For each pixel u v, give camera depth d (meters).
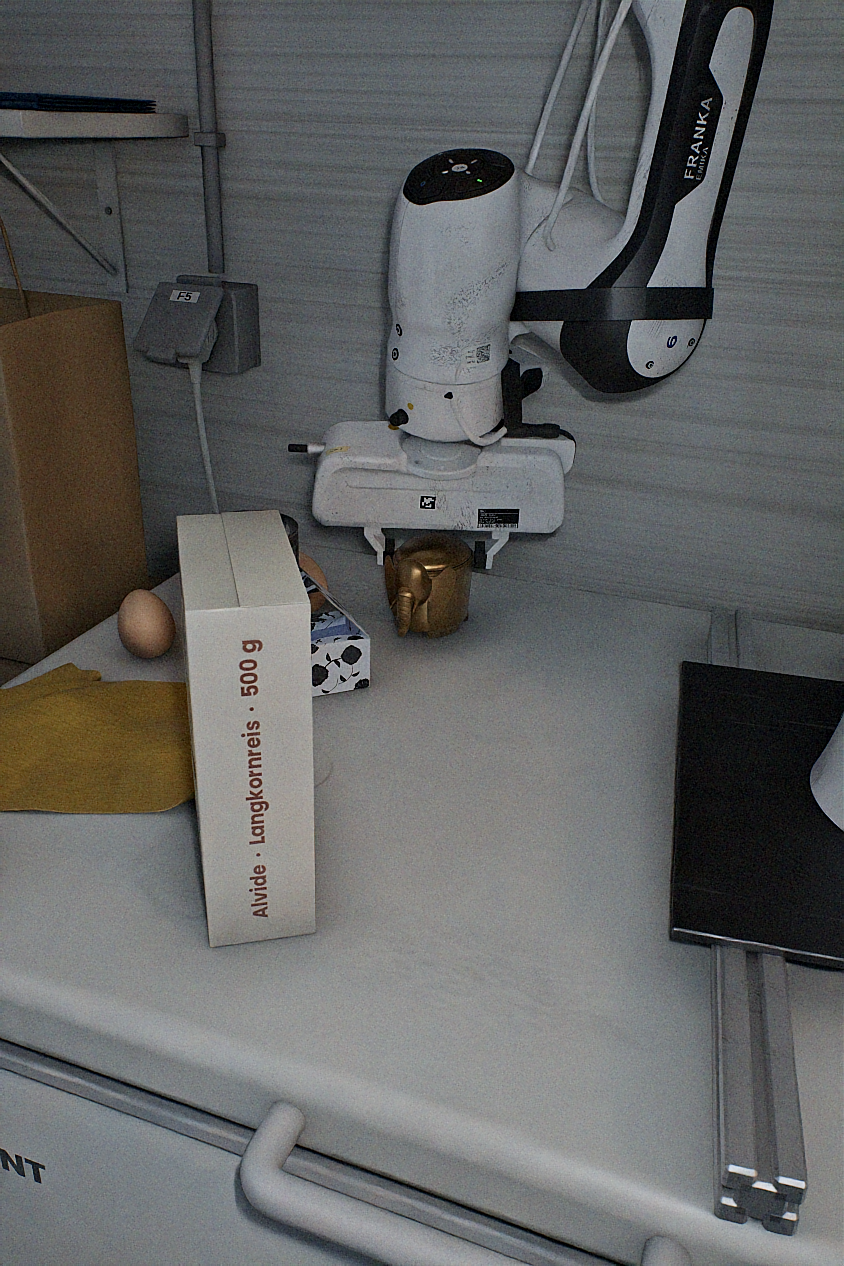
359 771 0.692
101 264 1.095
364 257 1.020
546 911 0.574
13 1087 0.568
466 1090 0.467
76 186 1.099
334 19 0.943
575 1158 0.440
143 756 0.691
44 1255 0.620
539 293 0.706
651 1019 0.507
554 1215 0.444
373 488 0.823
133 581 1.120
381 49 0.939
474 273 0.679
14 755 0.668
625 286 0.655
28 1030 0.527
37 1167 0.583
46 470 0.972
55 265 1.146
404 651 0.849
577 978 0.530
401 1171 0.468
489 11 0.897
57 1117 0.557
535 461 0.804
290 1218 0.436
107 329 1.010
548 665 0.834
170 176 1.058
